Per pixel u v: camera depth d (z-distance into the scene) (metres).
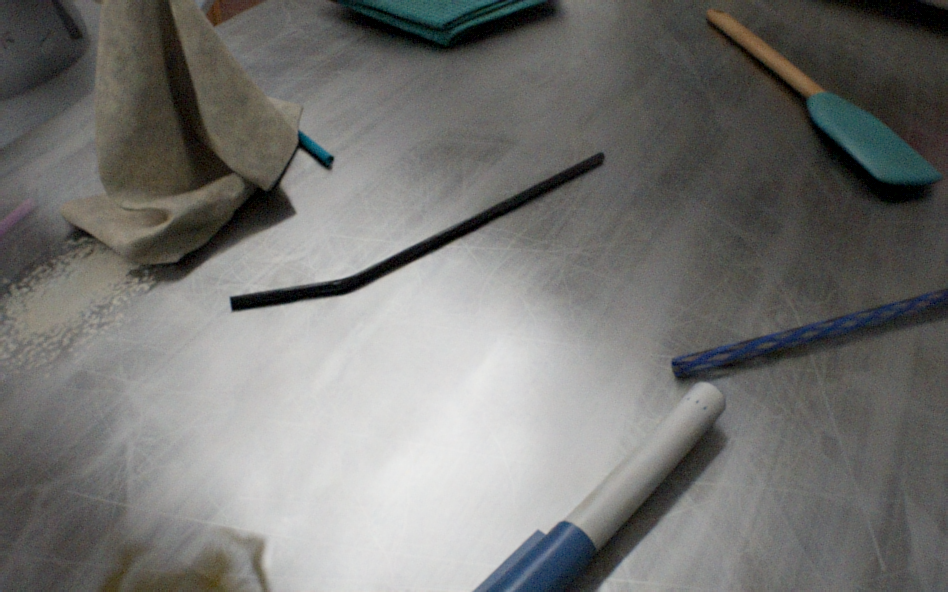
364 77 0.523
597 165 0.438
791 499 0.271
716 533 0.261
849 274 0.367
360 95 0.503
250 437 0.292
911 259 0.377
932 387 0.310
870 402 0.305
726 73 0.535
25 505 0.264
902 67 0.562
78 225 0.384
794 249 0.382
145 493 0.271
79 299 0.350
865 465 0.281
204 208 0.372
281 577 0.248
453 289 0.357
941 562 0.247
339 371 0.319
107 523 0.261
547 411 0.303
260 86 0.516
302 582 0.247
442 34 0.556
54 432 0.291
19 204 0.414
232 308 0.347
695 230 0.392
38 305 0.348
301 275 0.365
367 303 0.350
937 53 0.591
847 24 0.626
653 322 0.341
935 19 0.657
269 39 0.578
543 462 0.285
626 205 0.408
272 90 0.511
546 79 0.520
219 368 0.319
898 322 0.341
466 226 0.388
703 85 0.519
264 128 0.386
